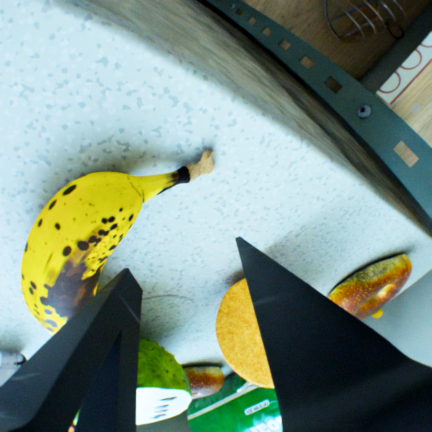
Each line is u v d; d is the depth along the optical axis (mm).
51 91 103
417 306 432
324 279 291
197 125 134
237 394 411
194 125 133
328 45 528
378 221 243
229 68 182
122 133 126
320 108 499
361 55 559
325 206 205
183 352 326
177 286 222
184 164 147
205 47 187
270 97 201
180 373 223
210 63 155
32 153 118
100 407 72
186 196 162
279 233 211
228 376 450
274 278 67
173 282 217
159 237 179
